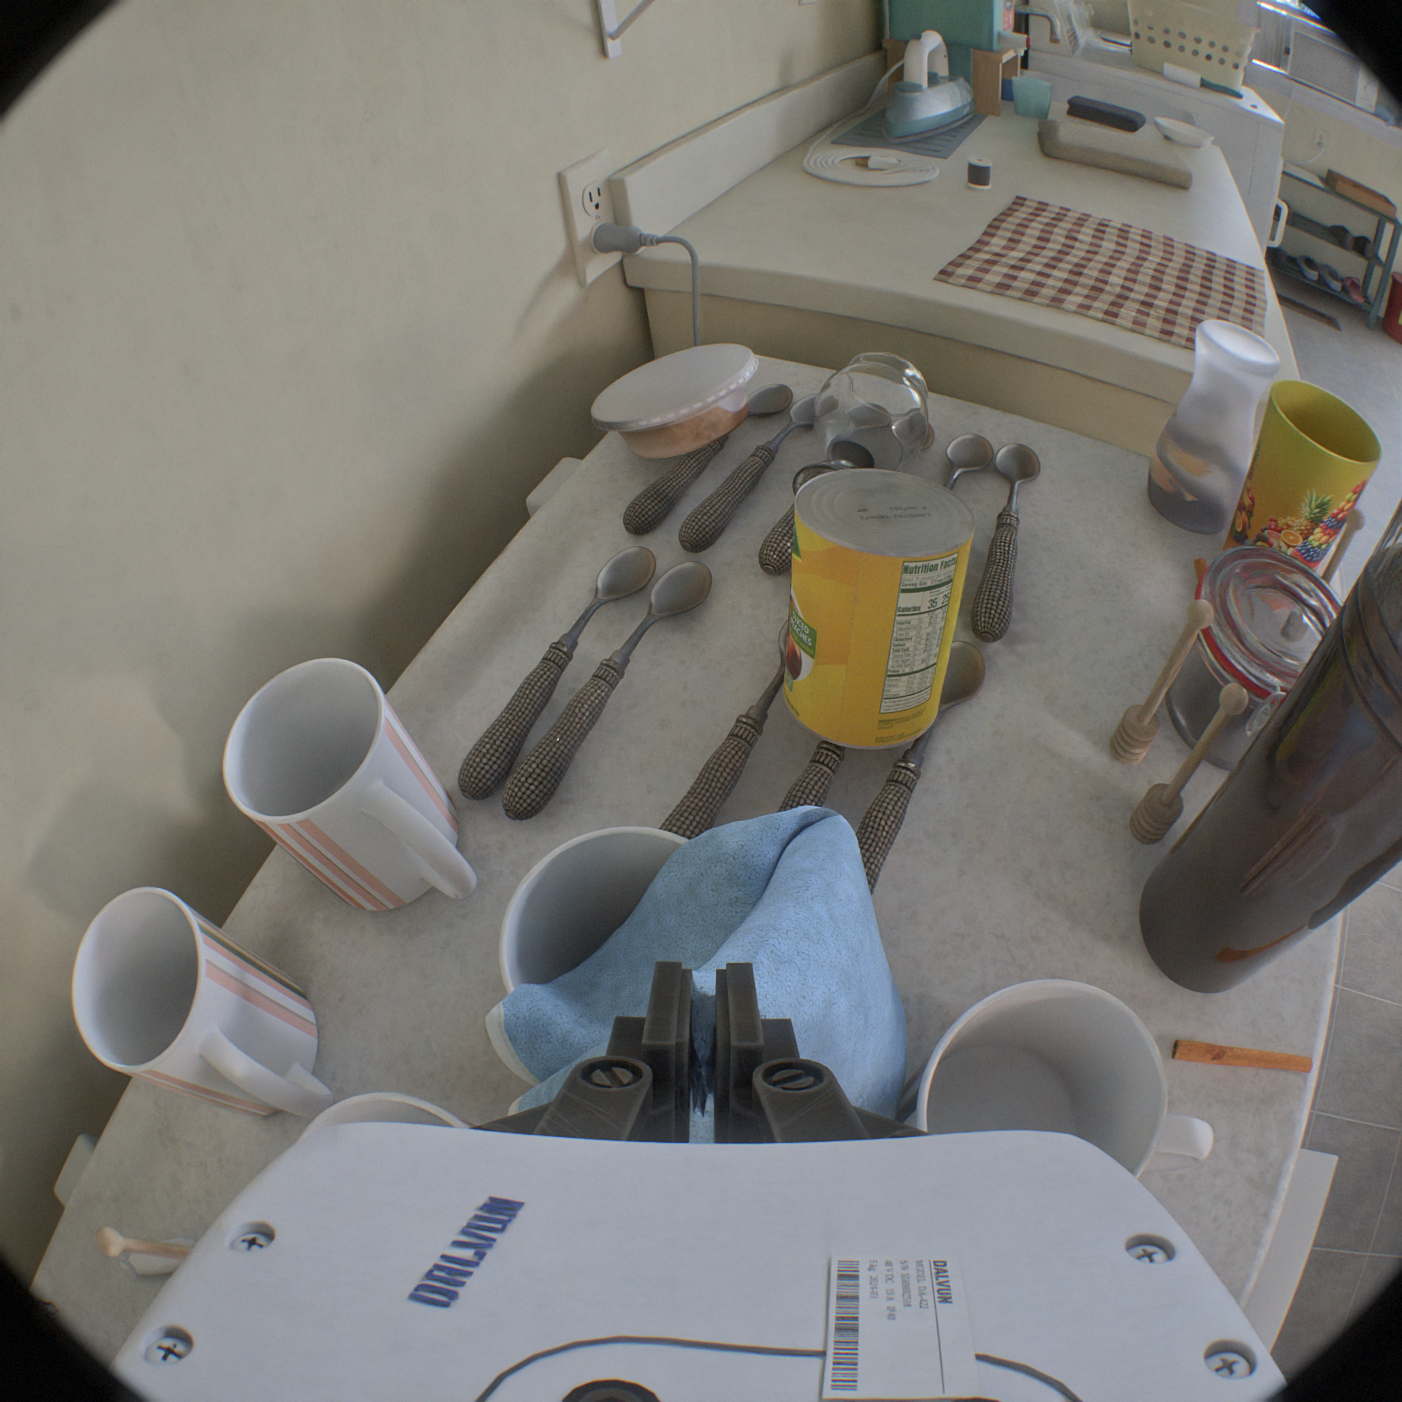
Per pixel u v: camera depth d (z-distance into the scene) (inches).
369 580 21.25
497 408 23.68
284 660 19.18
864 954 8.53
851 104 37.02
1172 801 12.81
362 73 13.64
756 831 10.17
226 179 12.16
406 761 13.10
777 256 24.69
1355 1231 28.36
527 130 19.44
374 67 13.82
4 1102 11.94
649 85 23.19
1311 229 85.70
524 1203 2.56
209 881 18.38
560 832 15.16
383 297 17.83
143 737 15.45
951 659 16.45
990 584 16.63
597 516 20.30
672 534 19.62
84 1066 14.64
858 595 12.51
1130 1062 8.74
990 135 34.59
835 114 35.67
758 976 6.67
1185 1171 9.93
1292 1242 8.91
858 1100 8.58
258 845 19.90
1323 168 80.65
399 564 22.18
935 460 20.49
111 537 13.26
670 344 28.81
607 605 18.44
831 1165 2.97
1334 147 76.23
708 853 10.19
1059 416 23.55
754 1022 4.94
